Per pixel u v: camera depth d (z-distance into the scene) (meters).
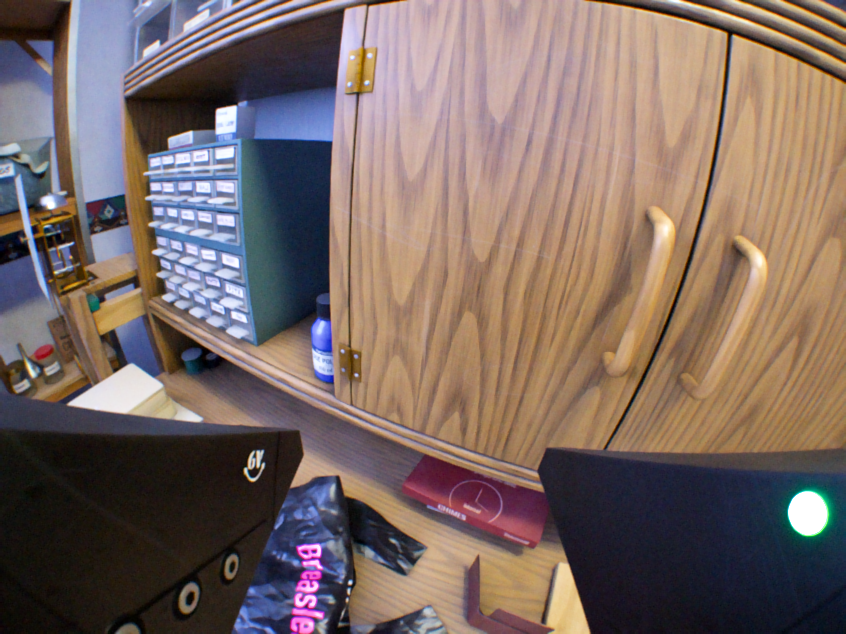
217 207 0.367
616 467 0.056
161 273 0.534
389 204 0.243
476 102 0.189
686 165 0.151
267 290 0.424
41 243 0.383
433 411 0.305
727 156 0.136
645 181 0.167
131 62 0.714
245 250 0.369
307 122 0.562
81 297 0.402
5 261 0.534
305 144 0.406
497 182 0.206
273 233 0.406
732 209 0.146
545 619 0.266
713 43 0.110
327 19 0.209
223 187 0.344
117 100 0.736
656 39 0.126
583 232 0.196
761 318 0.157
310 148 0.417
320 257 0.517
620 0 0.124
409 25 0.180
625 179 0.172
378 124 0.221
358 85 0.209
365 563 0.339
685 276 0.177
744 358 0.171
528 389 0.256
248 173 0.336
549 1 0.141
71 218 0.384
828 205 0.109
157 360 0.809
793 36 0.081
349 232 0.269
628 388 0.221
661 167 0.159
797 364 0.150
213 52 0.251
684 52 0.122
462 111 0.195
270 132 0.603
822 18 0.064
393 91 0.206
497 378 0.264
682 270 0.175
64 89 0.415
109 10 0.536
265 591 0.248
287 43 0.260
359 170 0.242
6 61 0.329
